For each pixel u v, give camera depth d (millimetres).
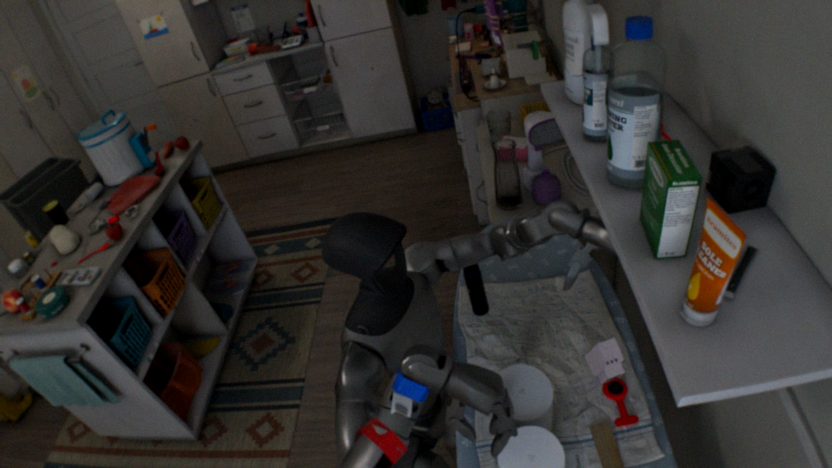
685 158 513
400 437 652
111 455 2058
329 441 1927
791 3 448
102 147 1998
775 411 617
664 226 535
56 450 2132
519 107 1863
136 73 3937
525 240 797
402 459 1072
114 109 4163
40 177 2729
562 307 1043
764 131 573
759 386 419
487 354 993
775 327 457
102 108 4152
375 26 3168
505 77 1923
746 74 588
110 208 1928
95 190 2057
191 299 2204
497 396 654
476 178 2543
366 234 727
